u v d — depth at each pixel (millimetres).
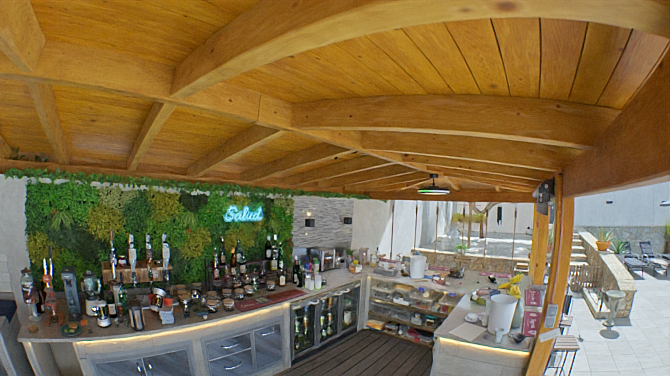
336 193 4561
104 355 1177
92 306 1398
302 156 2796
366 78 1054
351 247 4945
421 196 4697
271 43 500
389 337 3482
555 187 1433
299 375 2496
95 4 432
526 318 1889
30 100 808
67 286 1227
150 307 1752
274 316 2516
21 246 1123
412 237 7163
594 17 171
